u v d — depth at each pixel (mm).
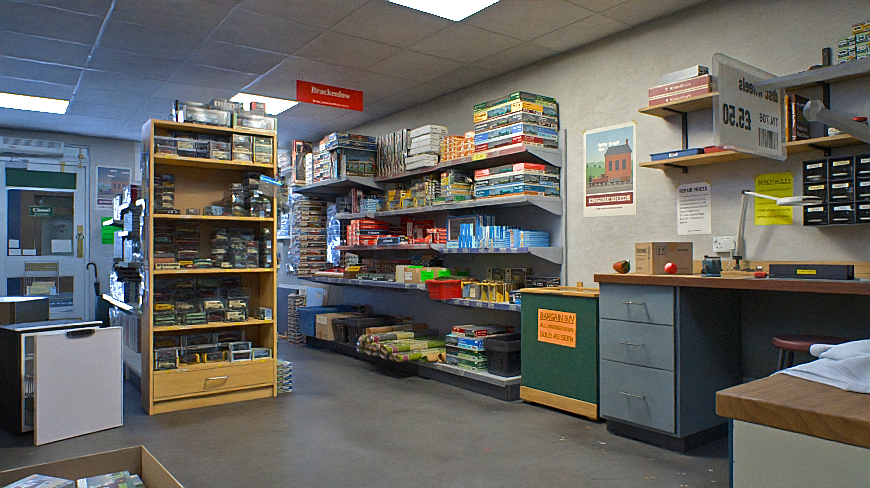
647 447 2913
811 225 2776
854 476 551
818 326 2854
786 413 598
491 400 3864
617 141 3839
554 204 4129
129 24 3658
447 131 5309
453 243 4718
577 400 3427
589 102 4025
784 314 2981
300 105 5710
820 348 854
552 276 4252
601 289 3155
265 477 2540
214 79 4837
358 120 6366
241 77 4789
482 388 4026
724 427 3066
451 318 5203
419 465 2683
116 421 3266
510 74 4653
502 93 4727
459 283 4595
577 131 4109
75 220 7087
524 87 4528
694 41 3410
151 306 3529
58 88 5058
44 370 2969
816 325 2862
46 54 4189
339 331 5521
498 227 4253
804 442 586
